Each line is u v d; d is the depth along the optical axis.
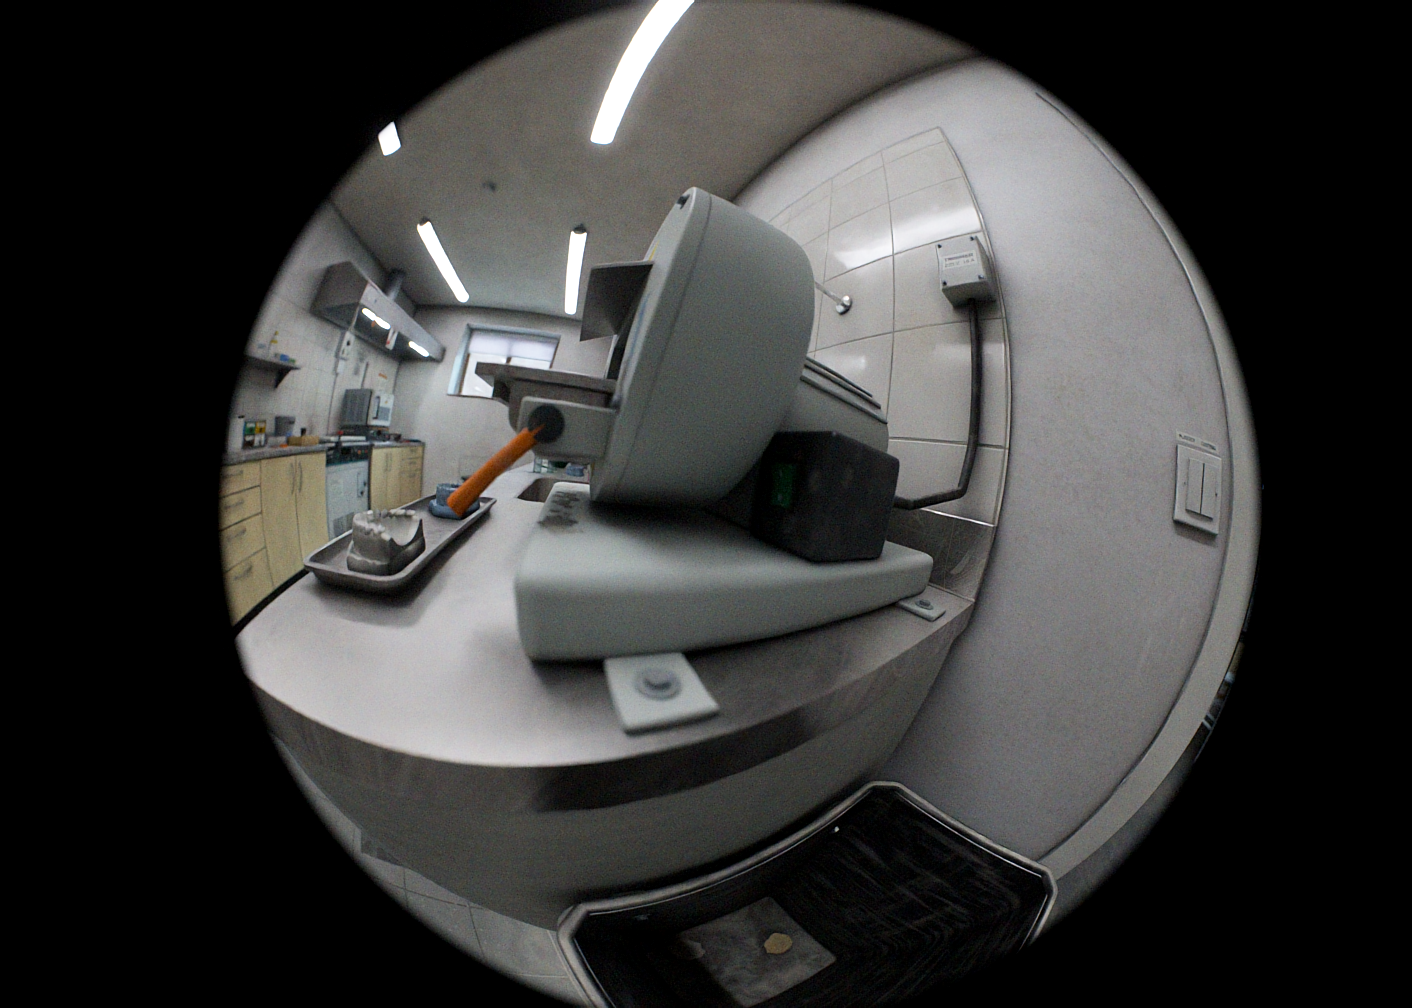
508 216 0.969
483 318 2.289
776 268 0.138
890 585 0.237
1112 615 0.137
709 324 0.130
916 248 0.349
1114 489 0.151
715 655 0.149
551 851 0.059
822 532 0.180
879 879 0.159
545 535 0.136
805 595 0.176
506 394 0.171
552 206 1.024
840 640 0.184
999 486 0.285
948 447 0.349
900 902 0.110
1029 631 0.232
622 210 1.213
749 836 0.146
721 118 0.522
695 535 0.205
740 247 0.124
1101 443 0.164
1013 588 0.262
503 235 1.157
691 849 0.112
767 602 0.160
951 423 0.344
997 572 0.284
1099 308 0.119
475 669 0.083
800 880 0.252
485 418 2.668
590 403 0.180
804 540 0.186
